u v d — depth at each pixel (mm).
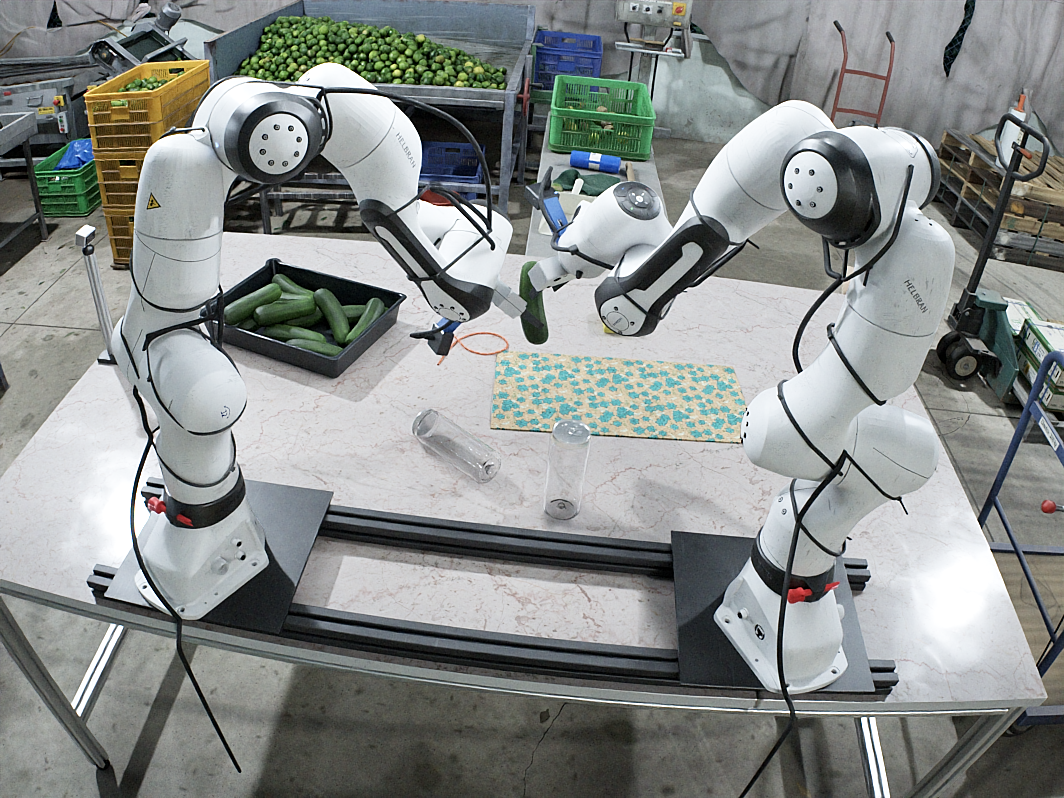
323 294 1649
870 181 683
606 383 1610
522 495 1330
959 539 1291
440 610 1119
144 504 1223
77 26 5255
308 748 1698
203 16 5208
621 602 1153
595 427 1489
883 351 756
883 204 699
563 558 1198
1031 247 4372
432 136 5328
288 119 760
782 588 980
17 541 1127
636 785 1684
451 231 1092
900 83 5179
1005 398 3030
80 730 1462
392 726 1774
